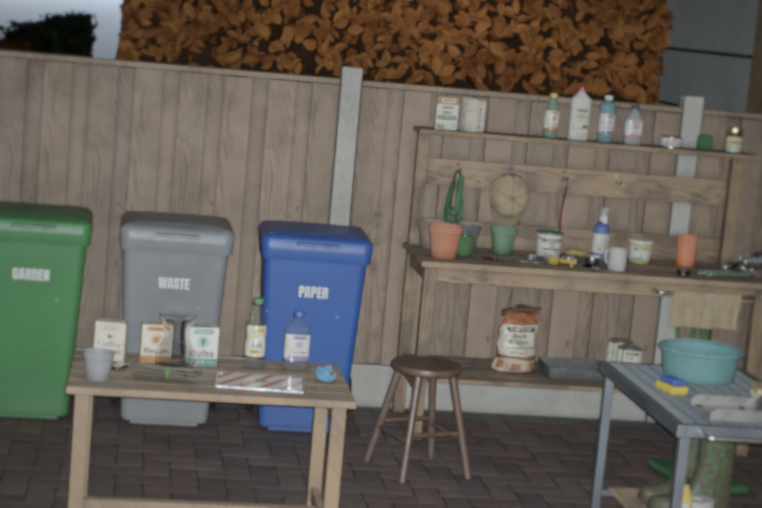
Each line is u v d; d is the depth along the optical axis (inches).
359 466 259.94
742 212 304.00
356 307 272.67
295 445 269.27
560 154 298.09
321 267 270.35
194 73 285.85
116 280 290.59
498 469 265.71
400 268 296.69
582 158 298.06
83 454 196.90
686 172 300.33
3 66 281.15
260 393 200.06
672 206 301.37
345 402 199.81
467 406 302.87
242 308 294.58
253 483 245.62
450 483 254.96
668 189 299.27
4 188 284.55
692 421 199.96
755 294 283.53
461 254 283.23
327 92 289.63
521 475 263.18
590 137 297.62
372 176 293.21
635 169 300.52
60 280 265.31
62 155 285.01
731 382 222.88
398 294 297.44
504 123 294.98
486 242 296.14
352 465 260.15
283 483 246.92
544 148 296.76
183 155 287.92
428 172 292.55
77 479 197.30
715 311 279.60
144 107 285.61
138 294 267.39
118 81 284.96
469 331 300.44
